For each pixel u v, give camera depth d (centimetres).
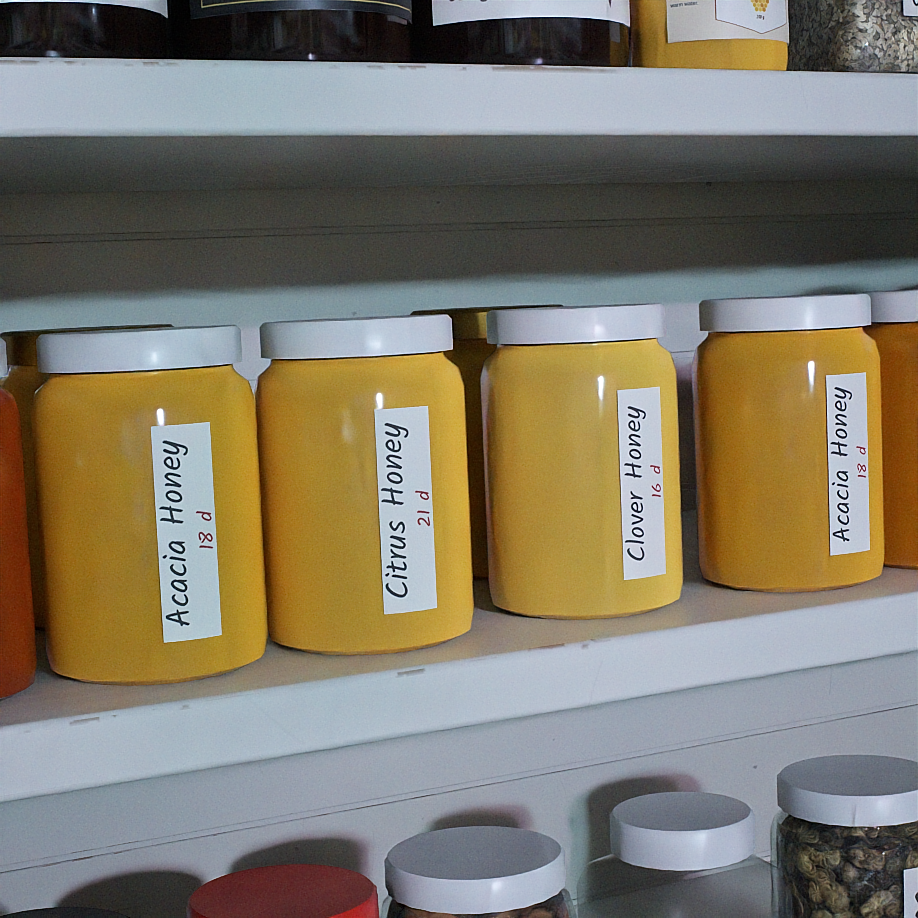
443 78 63.0
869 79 71.5
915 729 112.7
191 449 61.9
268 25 63.3
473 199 96.3
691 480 103.8
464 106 63.5
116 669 62.2
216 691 61.4
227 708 60.9
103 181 79.4
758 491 74.8
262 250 91.0
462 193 95.9
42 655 69.0
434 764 97.4
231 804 92.2
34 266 85.9
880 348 79.2
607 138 67.8
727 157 81.8
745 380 74.6
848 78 71.0
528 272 98.1
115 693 61.7
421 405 65.7
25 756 57.8
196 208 89.3
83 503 61.9
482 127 63.8
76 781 58.7
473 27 67.9
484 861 71.6
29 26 59.1
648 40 72.6
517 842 73.8
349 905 67.1
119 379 61.8
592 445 70.2
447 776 97.8
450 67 63.2
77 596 62.5
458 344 81.5
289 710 61.9
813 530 74.5
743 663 70.5
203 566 62.4
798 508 74.4
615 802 102.8
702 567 78.1
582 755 101.6
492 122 64.0
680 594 74.1
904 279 109.9
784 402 74.1
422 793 97.4
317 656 66.6
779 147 76.6
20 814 87.3
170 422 61.6
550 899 72.4
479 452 81.0
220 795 91.9
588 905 101.5
